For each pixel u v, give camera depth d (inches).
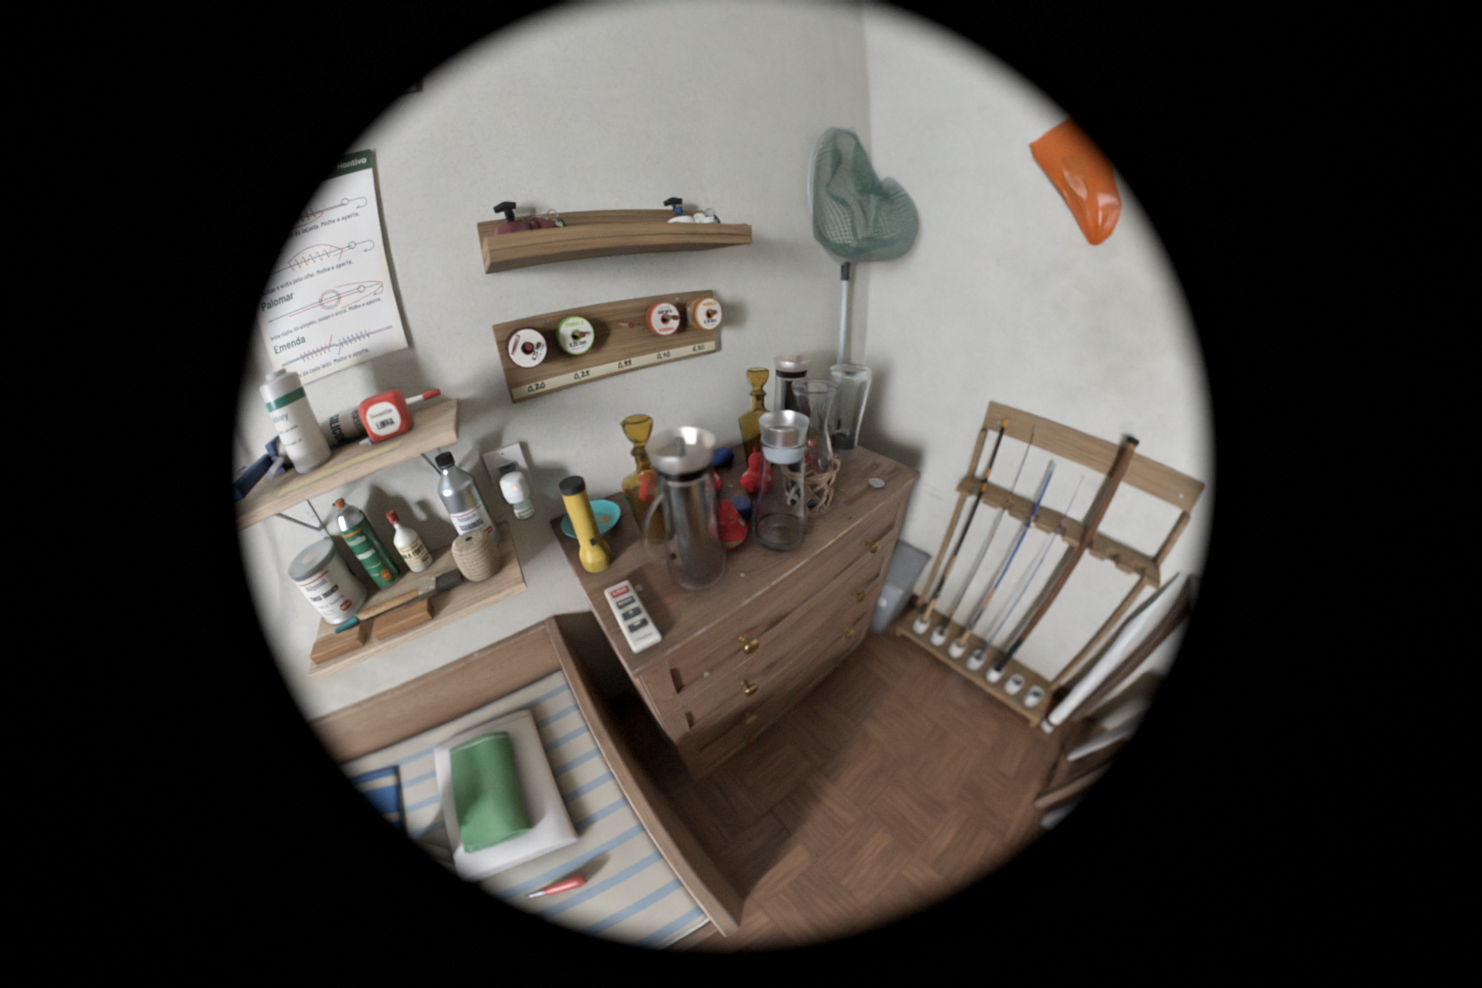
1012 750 32.65
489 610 28.76
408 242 15.80
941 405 43.00
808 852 27.60
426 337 18.90
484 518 23.08
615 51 16.84
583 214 21.61
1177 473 20.68
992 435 38.48
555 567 31.83
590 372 26.79
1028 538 37.79
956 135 27.02
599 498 32.23
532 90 15.58
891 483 31.71
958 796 29.72
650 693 19.93
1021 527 38.31
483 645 29.41
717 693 26.20
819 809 31.97
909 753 36.26
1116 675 27.52
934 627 50.68
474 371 21.80
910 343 43.46
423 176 14.51
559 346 24.52
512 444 25.23
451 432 15.98
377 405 14.68
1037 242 26.26
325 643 14.12
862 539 31.49
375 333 16.44
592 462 30.45
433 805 19.33
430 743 24.64
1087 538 28.35
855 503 29.47
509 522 27.45
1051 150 19.56
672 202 24.21
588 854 18.55
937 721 39.32
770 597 24.05
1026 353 31.92
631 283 26.41
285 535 15.49
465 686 28.20
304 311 12.86
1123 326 22.36
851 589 35.33
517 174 18.04
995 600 43.89
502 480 24.16
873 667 48.54
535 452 26.89
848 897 22.27
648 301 27.37
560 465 28.66
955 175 29.59
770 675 30.66
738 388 37.61
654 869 17.96
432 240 16.71
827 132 29.23
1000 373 35.22
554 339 24.09
